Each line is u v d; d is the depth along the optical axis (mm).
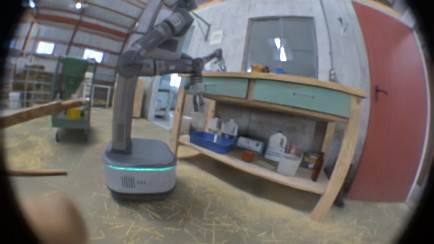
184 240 382
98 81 3393
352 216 376
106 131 1365
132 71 377
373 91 536
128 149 592
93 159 696
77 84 688
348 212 439
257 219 580
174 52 590
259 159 1048
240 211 650
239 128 1487
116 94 523
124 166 466
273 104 736
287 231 455
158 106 3166
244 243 401
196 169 1122
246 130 1438
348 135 465
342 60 836
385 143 423
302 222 505
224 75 900
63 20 1209
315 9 926
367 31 467
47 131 537
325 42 930
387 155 384
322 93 556
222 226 513
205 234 443
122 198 464
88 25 2303
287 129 1188
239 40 1526
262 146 1145
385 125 440
